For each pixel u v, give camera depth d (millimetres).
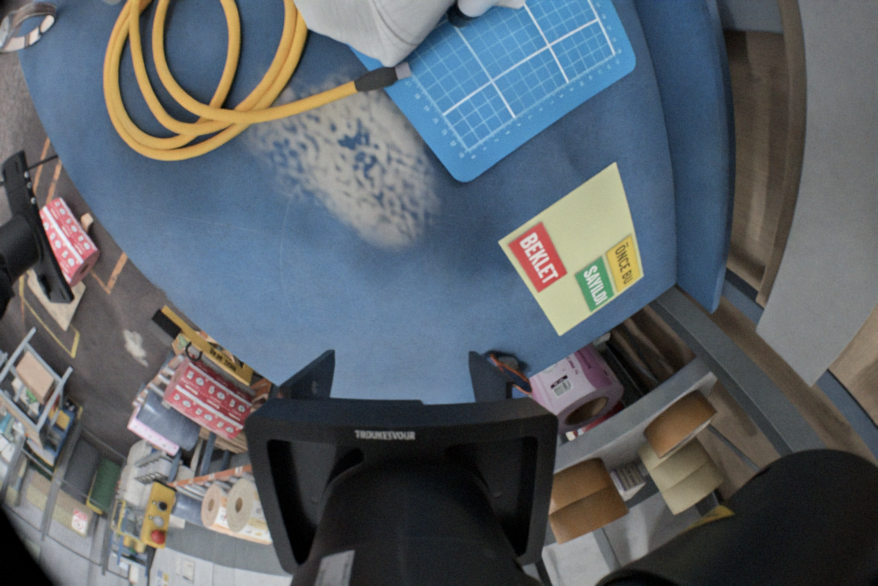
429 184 204
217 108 129
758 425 208
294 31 127
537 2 150
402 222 214
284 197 182
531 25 158
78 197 679
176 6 90
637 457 462
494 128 191
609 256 280
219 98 130
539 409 88
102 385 1246
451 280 251
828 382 122
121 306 1042
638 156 230
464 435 78
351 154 180
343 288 230
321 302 232
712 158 185
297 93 151
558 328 320
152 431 1083
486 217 228
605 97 197
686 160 218
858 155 50
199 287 195
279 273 209
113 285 969
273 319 229
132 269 982
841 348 84
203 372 1008
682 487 299
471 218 226
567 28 162
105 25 65
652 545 556
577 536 244
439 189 208
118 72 91
